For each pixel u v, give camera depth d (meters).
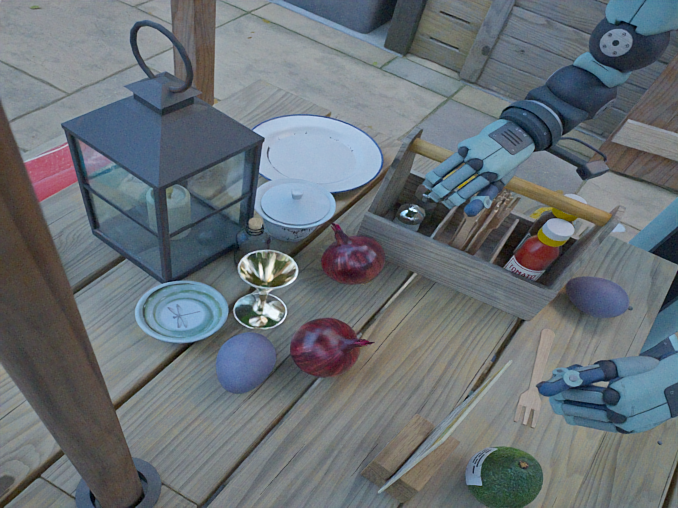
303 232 0.786
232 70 2.269
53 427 0.358
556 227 0.698
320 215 0.775
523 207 0.953
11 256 0.206
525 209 0.951
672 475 1.009
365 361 0.724
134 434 0.624
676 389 0.449
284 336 0.728
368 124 2.189
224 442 0.633
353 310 0.770
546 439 0.695
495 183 0.607
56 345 0.269
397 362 0.730
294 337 0.672
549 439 0.696
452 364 0.741
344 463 0.639
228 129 0.623
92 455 0.413
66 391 0.311
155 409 0.644
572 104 0.636
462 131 2.254
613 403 0.447
